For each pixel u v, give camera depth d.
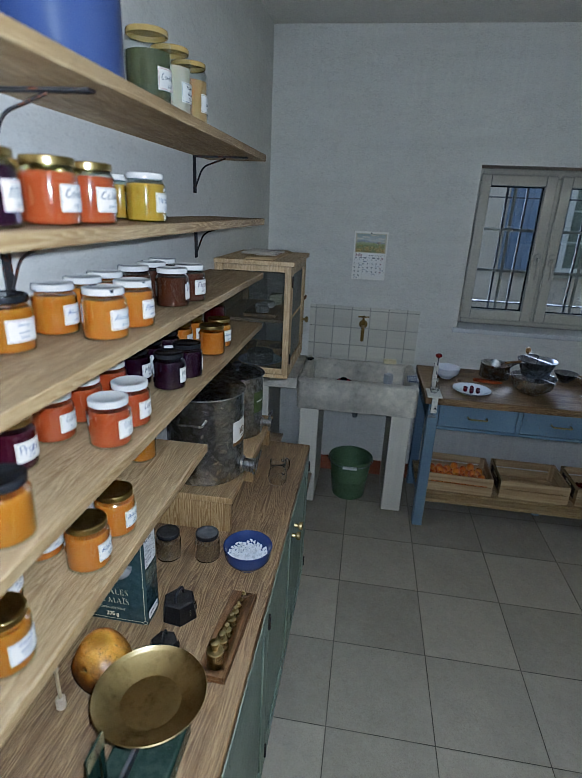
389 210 3.088
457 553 2.860
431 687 2.041
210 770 0.951
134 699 0.932
